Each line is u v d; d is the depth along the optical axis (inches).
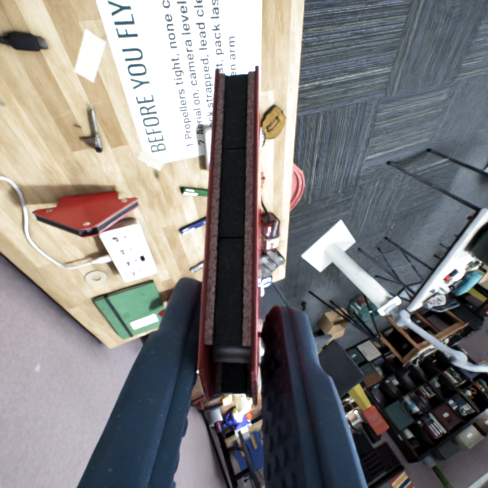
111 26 9.21
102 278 16.26
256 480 49.22
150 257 15.83
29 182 11.31
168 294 20.00
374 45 48.04
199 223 16.37
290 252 80.99
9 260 14.11
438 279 66.95
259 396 69.84
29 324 13.88
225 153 2.31
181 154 13.25
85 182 12.25
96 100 10.41
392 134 65.33
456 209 111.35
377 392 186.62
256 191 2.16
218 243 2.11
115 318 18.75
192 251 18.06
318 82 48.27
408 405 173.02
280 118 14.11
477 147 85.76
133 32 9.54
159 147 12.58
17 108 9.61
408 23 47.96
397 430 156.30
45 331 15.00
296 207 68.44
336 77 49.09
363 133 61.12
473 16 52.65
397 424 158.61
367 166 69.38
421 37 50.94
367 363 187.03
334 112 54.01
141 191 13.68
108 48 9.56
